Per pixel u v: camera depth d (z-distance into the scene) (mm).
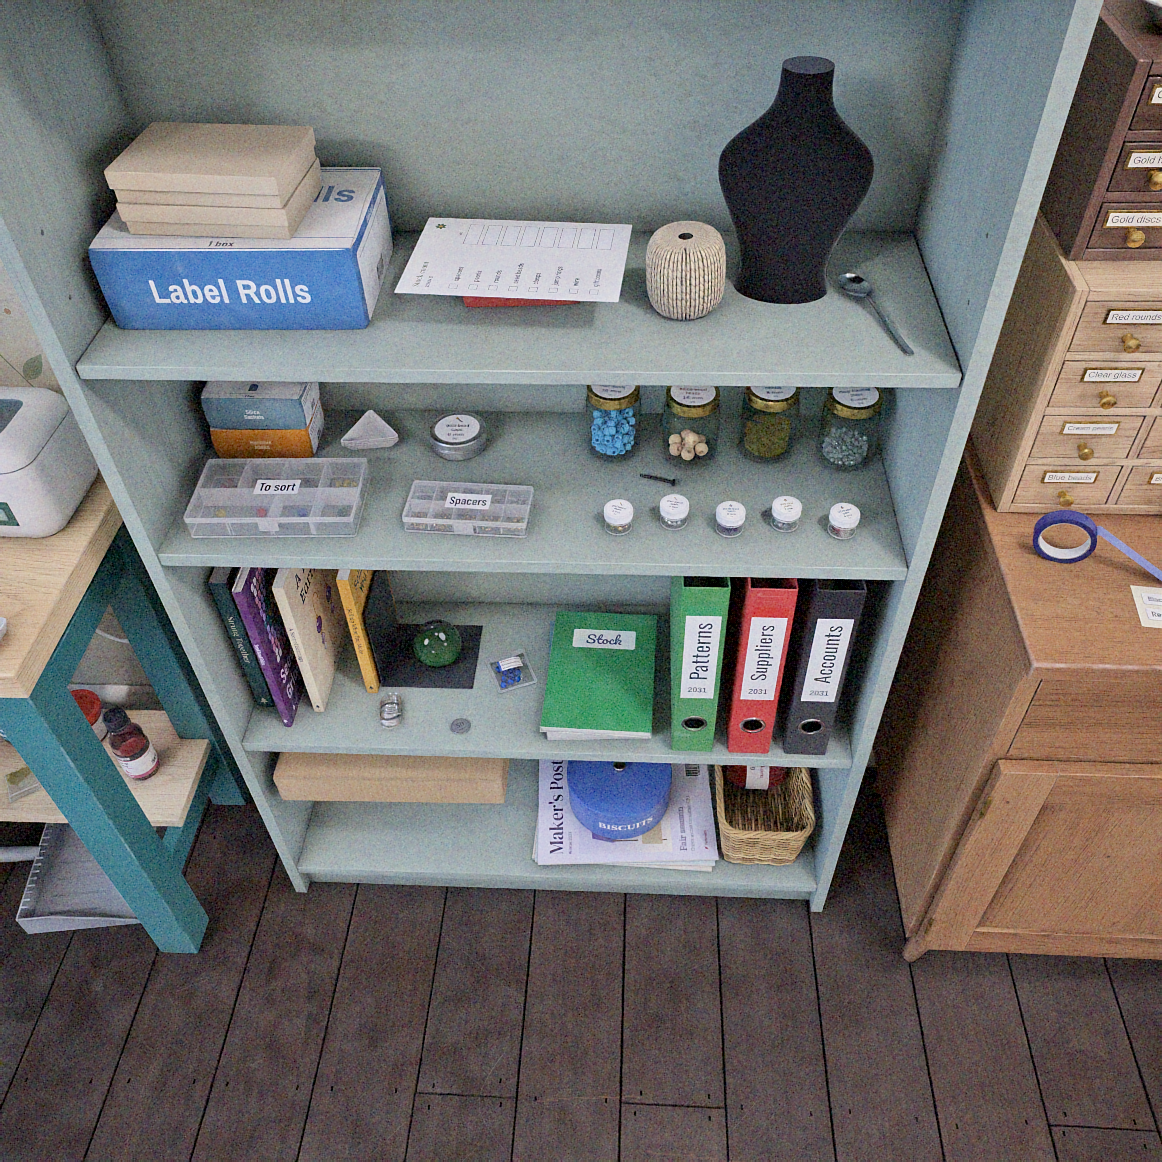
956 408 951
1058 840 1236
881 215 1106
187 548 1155
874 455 1238
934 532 1062
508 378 957
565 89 1030
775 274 1007
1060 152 996
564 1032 1541
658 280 971
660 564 1119
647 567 1123
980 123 902
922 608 1410
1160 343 974
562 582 1540
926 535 1065
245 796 1824
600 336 987
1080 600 1040
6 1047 1549
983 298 882
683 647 1228
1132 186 920
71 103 965
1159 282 942
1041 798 1162
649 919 1661
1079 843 1238
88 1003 1591
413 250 1112
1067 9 722
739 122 1044
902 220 1109
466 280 977
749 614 1180
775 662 1239
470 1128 1454
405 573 1544
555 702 1403
